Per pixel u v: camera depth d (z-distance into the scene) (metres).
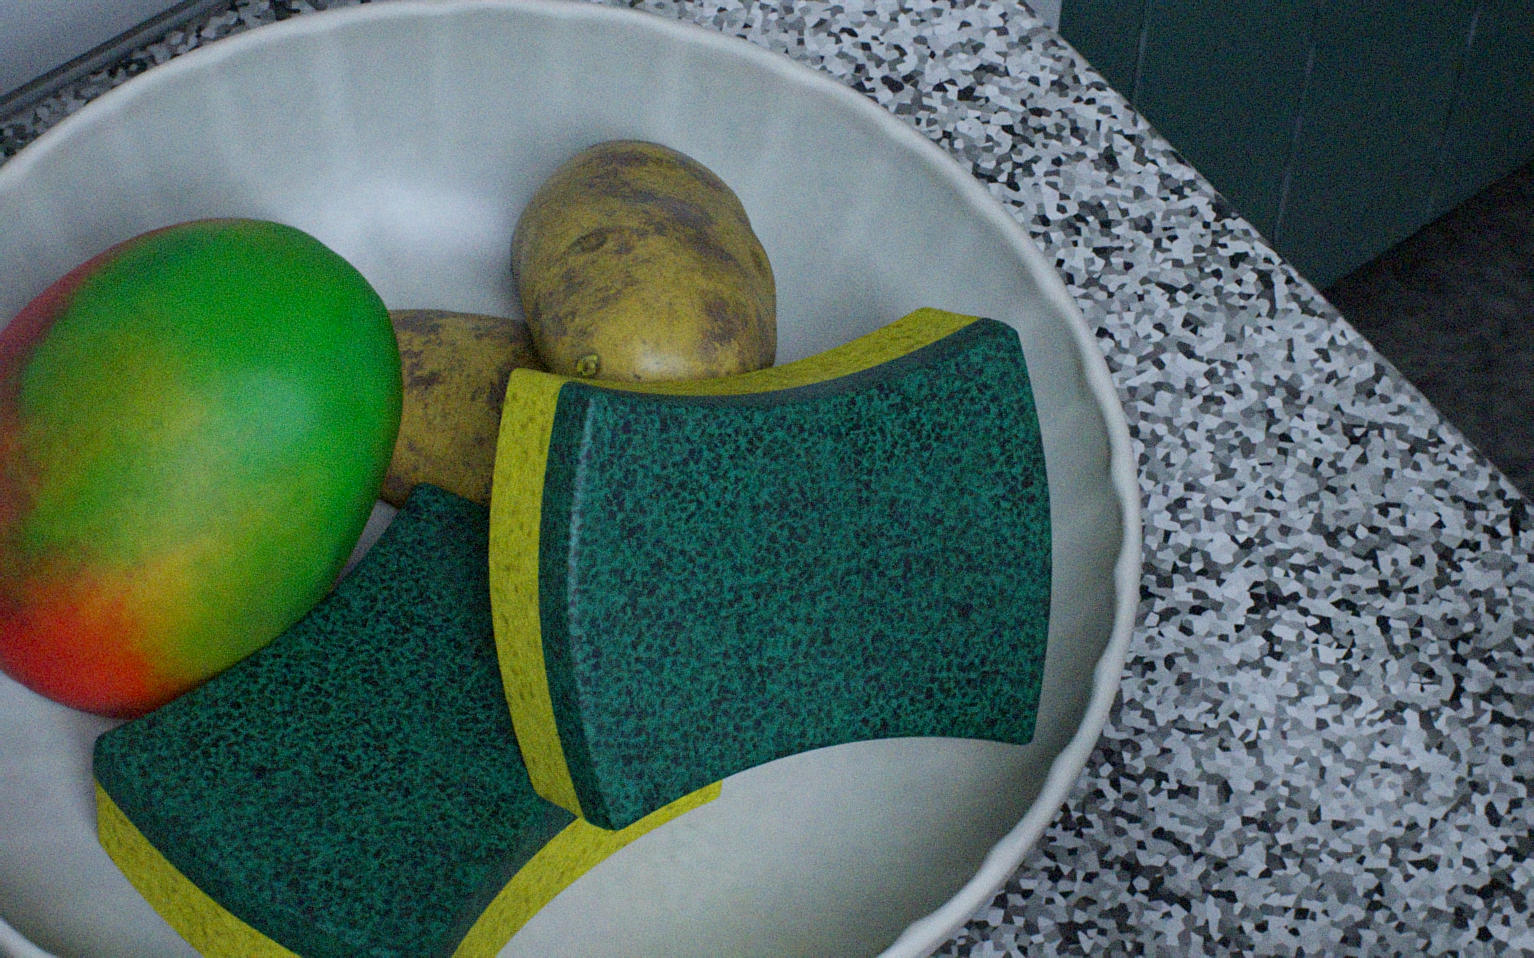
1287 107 1.820
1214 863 0.771
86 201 0.794
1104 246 0.846
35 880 0.733
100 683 0.732
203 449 0.716
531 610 0.695
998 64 0.871
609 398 0.683
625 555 0.688
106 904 0.738
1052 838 0.773
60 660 0.730
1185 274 0.843
